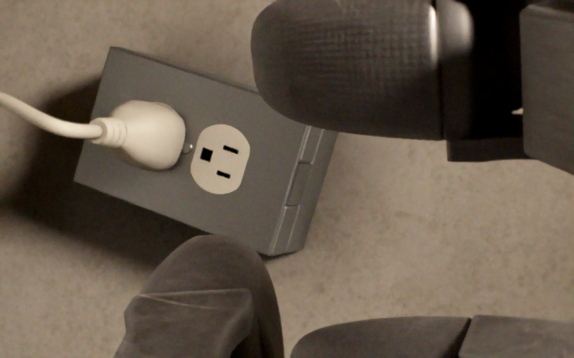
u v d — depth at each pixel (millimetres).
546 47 123
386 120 143
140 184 511
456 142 141
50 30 587
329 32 143
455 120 140
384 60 139
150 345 105
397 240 512
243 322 111
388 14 138
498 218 494
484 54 142
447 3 135
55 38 586
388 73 140
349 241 521
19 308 594
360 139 520
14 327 595
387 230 514
